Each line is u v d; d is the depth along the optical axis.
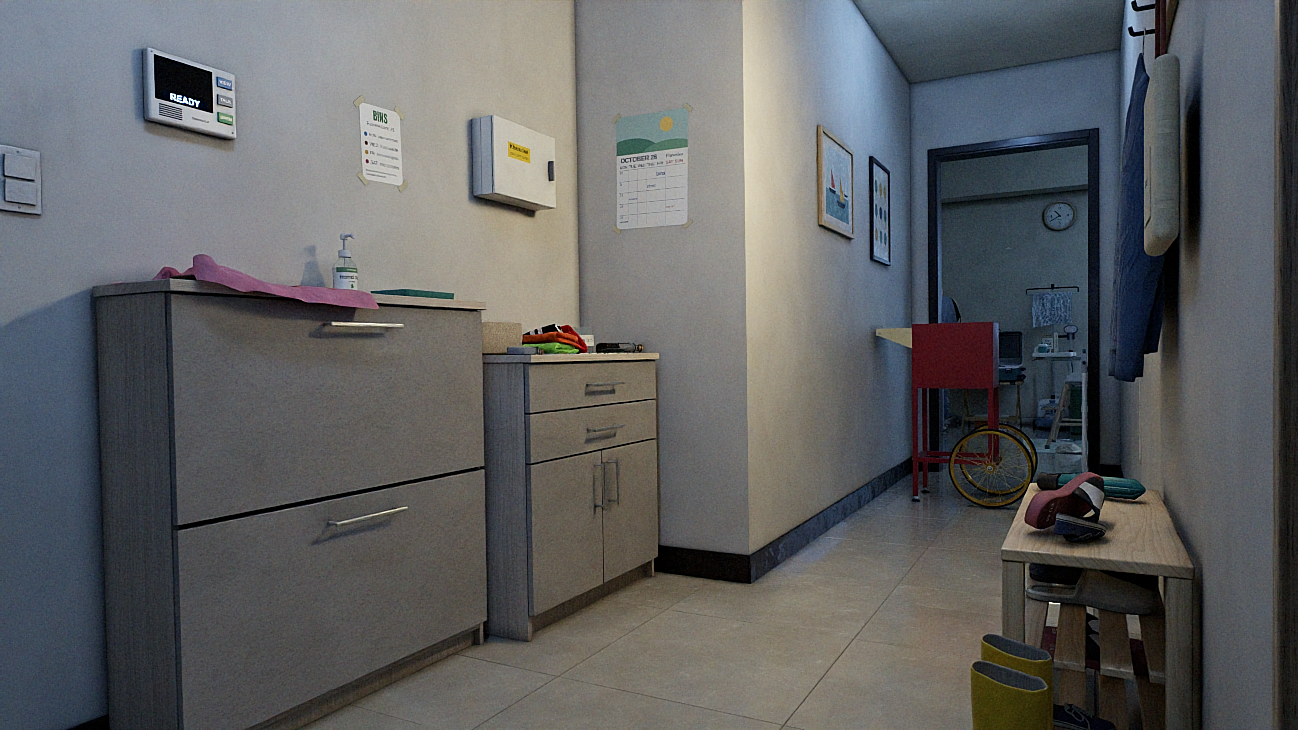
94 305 1.631
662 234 2.994
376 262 2.276
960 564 3.074
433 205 2.474
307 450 1.767
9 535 1.502
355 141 2.211
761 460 2.973
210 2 1.847
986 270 8.845
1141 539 1.500
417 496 2.055
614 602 2.667
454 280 2.555
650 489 2.912
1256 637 0.885
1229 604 1.057
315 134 2.097
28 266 1.530
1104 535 1.536
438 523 2.121
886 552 3.273
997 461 4.450
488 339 2.433
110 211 1.658
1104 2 4.187
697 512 2.957
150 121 1.729
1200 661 1.338
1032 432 7.839
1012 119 5.141
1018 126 5.125
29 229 1.531
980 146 5.224
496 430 2.345
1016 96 5.126
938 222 5.404
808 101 3.477
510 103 2.803
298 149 2.052
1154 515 1.711
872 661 2.128
